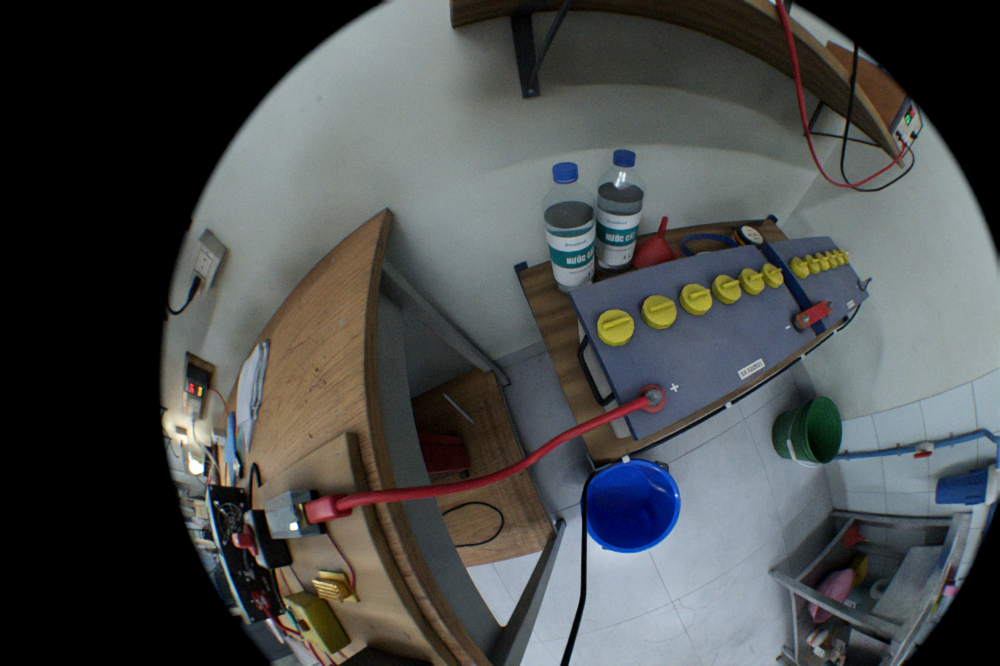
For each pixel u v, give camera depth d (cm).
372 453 13.4
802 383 89.2
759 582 67.9
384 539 11.4
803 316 23.6
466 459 64.7
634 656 59.7
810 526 73.4
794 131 23.9
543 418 91.7
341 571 8.8
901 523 26.3
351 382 15.0
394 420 25.3
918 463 26.0
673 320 23.7
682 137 29.3
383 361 26.5
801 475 81.6
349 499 9.5
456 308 53.5
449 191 27.1
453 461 57.0
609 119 24.2
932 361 20.8
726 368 23.5
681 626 64.3
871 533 44.6
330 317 17.2
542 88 16.6
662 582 72.3
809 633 37.0
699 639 60.6
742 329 24.7
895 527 28.9
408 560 11.3
